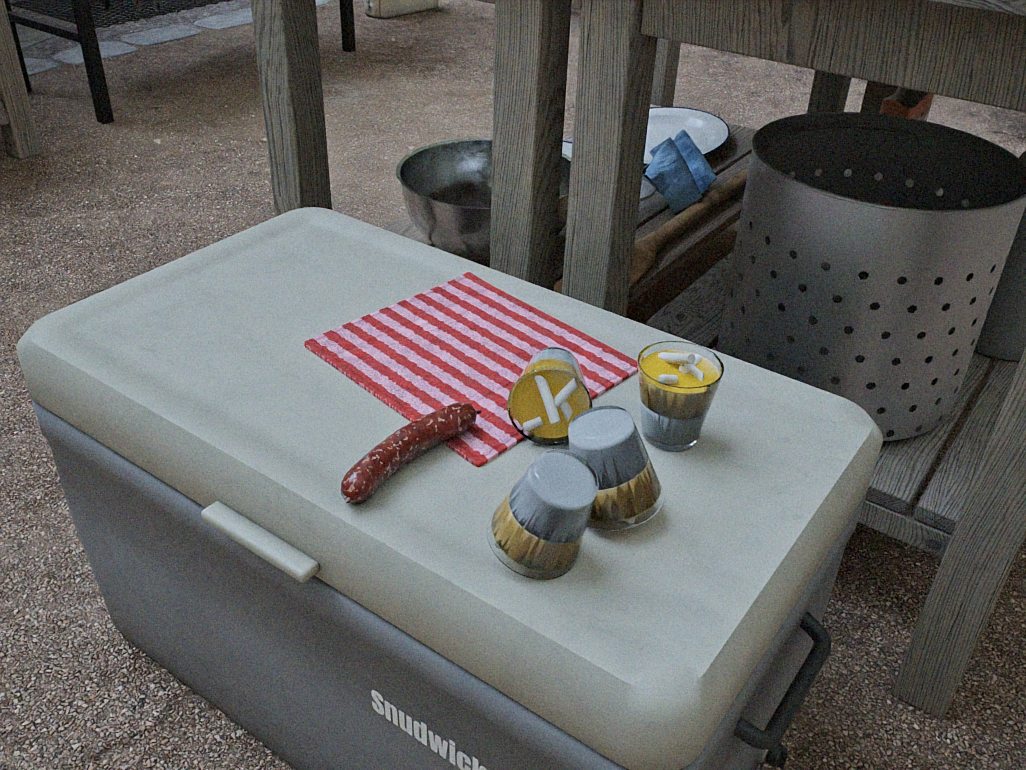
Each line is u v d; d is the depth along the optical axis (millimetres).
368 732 900
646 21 1003
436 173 1695
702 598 717
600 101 1061
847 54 899
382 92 3113
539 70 1094
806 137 1304
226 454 837
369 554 755
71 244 2145
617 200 1114
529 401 851
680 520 788
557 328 1029
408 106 2999
